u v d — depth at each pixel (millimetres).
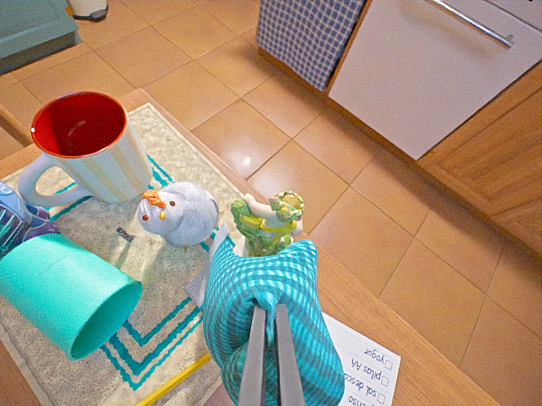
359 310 307
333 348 144
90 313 196
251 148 1313
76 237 289
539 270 1264
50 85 1289
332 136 1434
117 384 240
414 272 1157
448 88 1008
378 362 283
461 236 1279
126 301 264
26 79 1282
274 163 1295
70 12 1272
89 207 306
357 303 310
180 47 1555
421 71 1033
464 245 1259
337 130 1459
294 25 1279
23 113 1198
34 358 238
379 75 1156
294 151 1347
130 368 246
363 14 1056
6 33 1151
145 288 278
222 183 347
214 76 1497
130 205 314
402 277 1138
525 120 908
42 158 231
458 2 834
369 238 1196
